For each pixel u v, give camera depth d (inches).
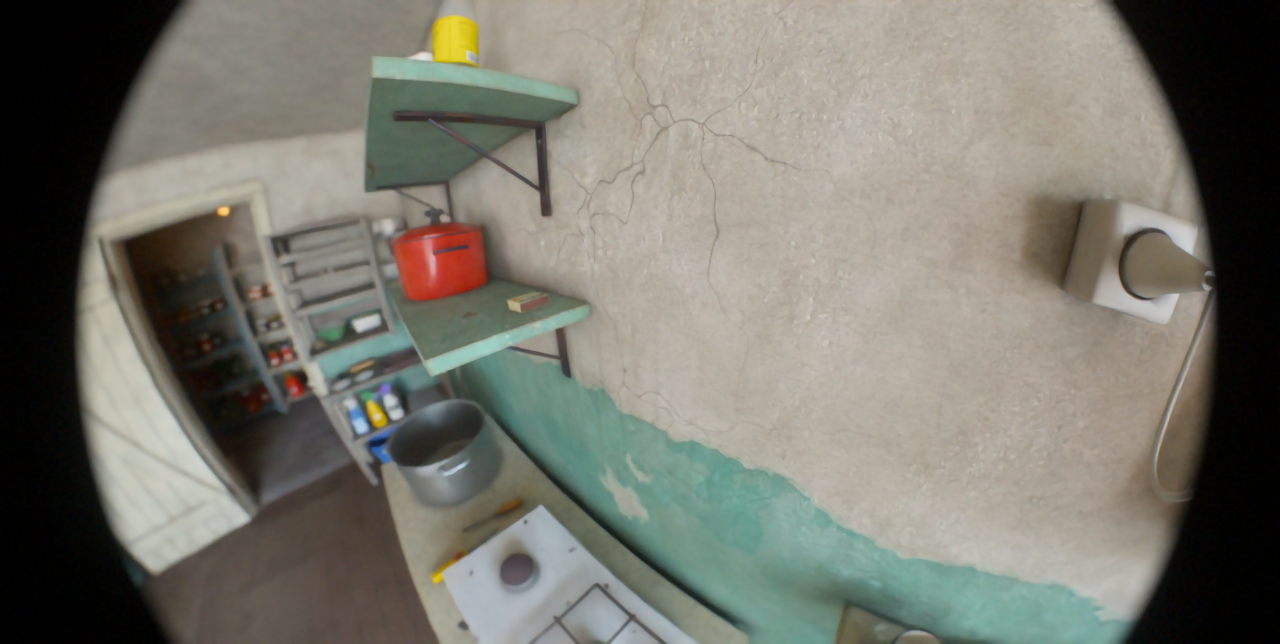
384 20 18.89
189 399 45.40
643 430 17.89
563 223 16.61
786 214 8.75
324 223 38.95
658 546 22.68
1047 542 4.57
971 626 6.58
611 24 9.92
